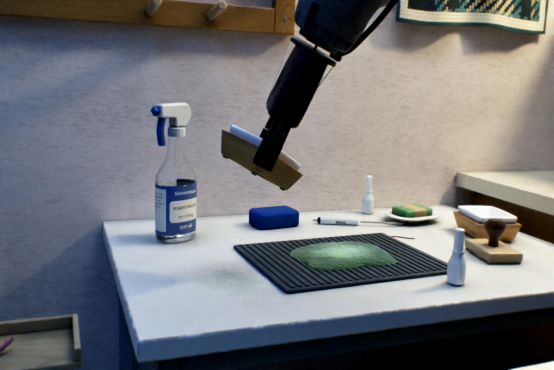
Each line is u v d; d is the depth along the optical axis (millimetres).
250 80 1349
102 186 1268
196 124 1320
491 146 1623
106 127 1252
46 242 1244
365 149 1484
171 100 1292
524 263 1101
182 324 777
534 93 1648
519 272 1048
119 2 1201
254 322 793
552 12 1627
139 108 1270
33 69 1185
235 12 1289
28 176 1212
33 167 1213
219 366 808
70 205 1250
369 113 1472
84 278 1284
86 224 1268
